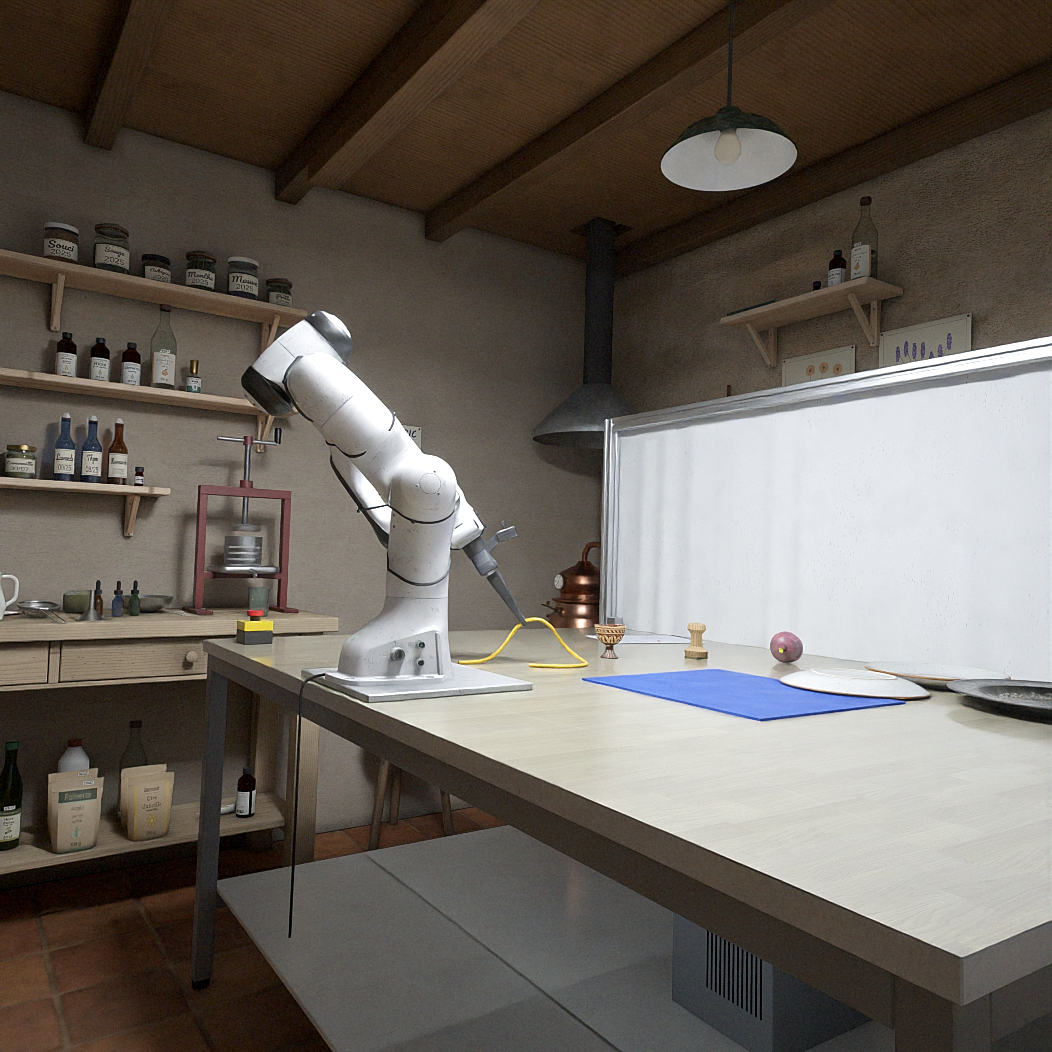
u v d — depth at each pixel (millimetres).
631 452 2765
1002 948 534
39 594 2671
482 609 3593
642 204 3306
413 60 2153
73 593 2565
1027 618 1725
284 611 2793
